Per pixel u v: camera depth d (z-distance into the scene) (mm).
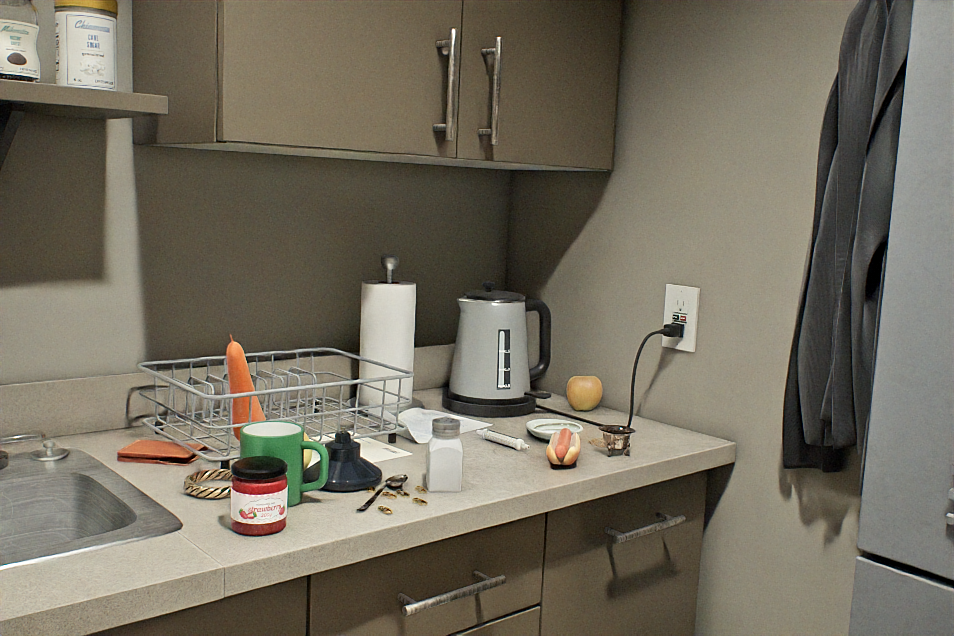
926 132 904
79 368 1478
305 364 1729
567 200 1893
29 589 920
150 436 1483
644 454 1509
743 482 1610
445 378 1955
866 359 1326
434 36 1448
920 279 916
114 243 1488
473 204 1962
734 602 1638
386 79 1402
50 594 911
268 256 1668
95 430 1492
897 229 931
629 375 1793
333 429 1492
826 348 1386
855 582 985
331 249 1751
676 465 1502
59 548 1014
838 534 1481
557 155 1656
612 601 1505
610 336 1824
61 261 1439
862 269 1298
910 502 936
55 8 1263
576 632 1456
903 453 938
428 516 1177
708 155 1629
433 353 1925
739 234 1590
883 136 1302
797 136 1499
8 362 1408
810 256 1368
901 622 949
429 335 1931
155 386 1503
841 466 1471
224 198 1599
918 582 934
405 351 1694
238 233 1624
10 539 1241
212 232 1593
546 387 1968
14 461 1311
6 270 1390
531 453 1484
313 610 1126
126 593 928
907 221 923
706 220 1640
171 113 1363
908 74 914
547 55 1608
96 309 1483
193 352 1599
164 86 1377
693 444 1585
